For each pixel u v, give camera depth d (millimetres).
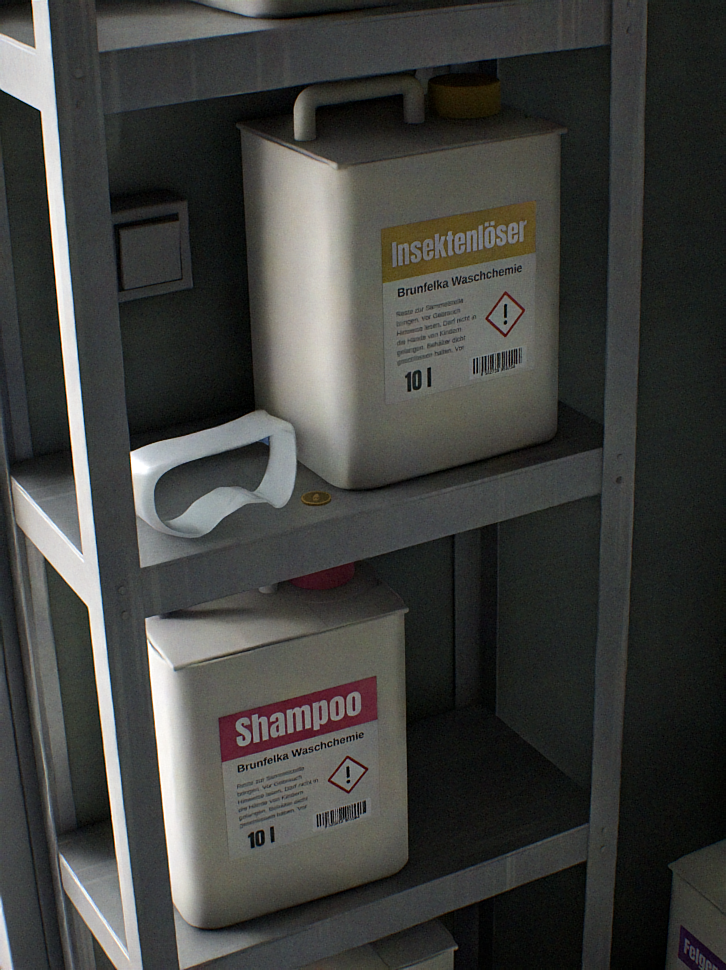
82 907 1691
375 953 1755
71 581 1457
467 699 1952
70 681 1705
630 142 1470
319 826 1613
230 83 1283
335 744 1586
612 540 1618
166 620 1561
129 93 1248
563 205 1785
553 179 1489
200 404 1666
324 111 1554
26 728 1688
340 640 1547
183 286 1564
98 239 1274
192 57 1261
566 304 1831
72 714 1719
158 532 1450
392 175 1408
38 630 1663
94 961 1835
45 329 1564
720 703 2164
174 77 1260
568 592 1974
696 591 2073
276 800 1581
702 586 2075
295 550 1457
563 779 1816
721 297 1930
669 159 1829
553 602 1969
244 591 1448
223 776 1546
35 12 1219
